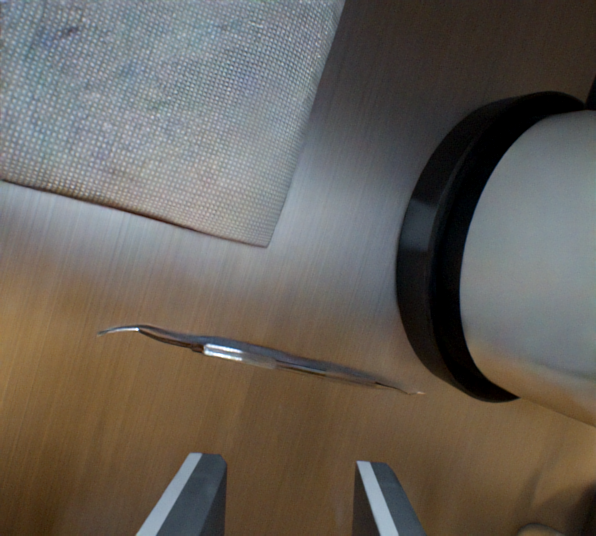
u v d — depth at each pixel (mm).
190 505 69
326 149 173
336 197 179
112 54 124
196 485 76
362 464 89
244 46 135
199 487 75
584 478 358
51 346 136
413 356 222
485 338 178
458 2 192
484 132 185
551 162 159
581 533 375
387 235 198
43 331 134
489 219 170
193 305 157
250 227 150
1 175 118
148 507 163
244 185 142
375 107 181
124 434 153
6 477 136
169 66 131
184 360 159
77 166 124
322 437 201
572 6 233
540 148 168
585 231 139
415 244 189
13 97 114
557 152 161
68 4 117
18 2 111
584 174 147
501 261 163
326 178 175
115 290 142
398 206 198
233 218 144
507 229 162
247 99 137
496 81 214
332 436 204
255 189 145
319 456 202
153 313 150
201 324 160
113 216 138
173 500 70
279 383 183
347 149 178
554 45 232
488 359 184
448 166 185
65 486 146
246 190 143
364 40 172
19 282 128
